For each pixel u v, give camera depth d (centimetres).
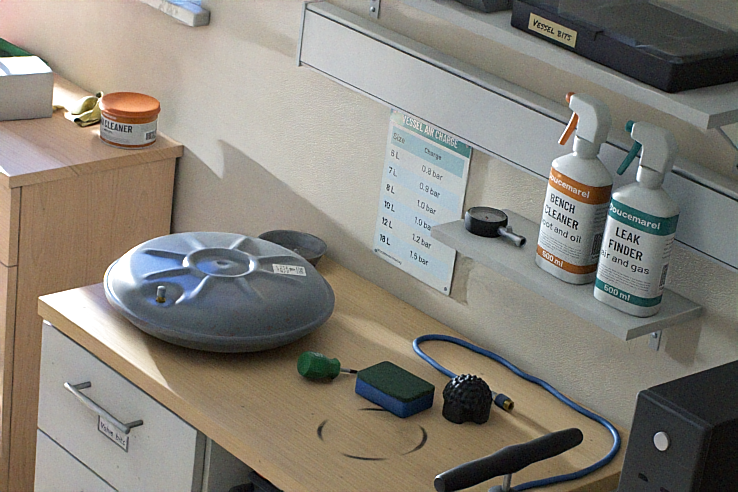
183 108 320.6
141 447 260.6
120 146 316.9
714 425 194.7
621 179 243.1
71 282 318.7
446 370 264.3
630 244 233.9
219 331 257.0
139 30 325.8
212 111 314.4
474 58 264.7
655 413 198.6
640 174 231.5
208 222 321.9
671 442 197.6
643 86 214.9
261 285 265.5
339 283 289.2
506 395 261.2
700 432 194.1
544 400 261.1
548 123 250.9
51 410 277.5
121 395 261.7
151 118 316.8
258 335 258.3
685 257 242.8
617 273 236.4
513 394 261.7
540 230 246.6
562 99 253.5
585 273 243.2
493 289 271.4
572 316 260.4
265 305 260.4
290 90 297.5
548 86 255.0
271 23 297.7
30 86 322.3
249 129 307.7
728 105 212.0
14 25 356.9
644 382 252.7
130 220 321.8
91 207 314.9
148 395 256.8
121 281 265.2
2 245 308.4
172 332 257.0
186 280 264.3
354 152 288.7
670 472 198.5
